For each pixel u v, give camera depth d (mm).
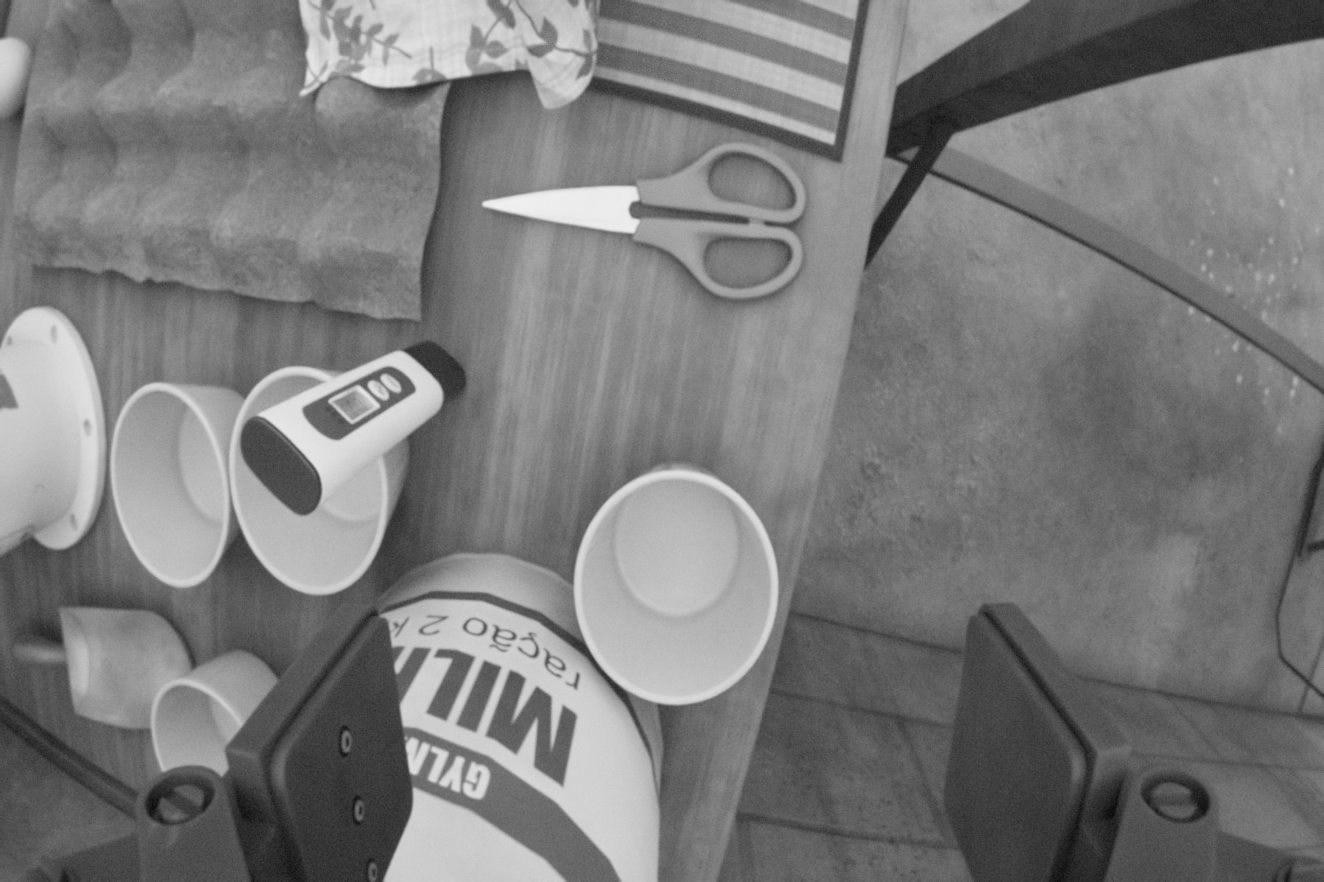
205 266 310
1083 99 864
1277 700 1063
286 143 295
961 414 964
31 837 315
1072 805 71
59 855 319
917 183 557
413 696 235
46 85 281
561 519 346
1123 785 75
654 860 285
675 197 308
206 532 332
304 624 361
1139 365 940
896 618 1026
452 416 337
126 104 273
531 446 339
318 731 82
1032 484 982
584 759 254
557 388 333
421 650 264
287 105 283
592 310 326
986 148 887
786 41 297
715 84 302
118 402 337
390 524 348
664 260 321
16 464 273
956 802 107
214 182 305
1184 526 991
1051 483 981
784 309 324
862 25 294
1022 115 875
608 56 300
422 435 339
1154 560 1003
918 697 871
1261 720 1011
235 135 285
